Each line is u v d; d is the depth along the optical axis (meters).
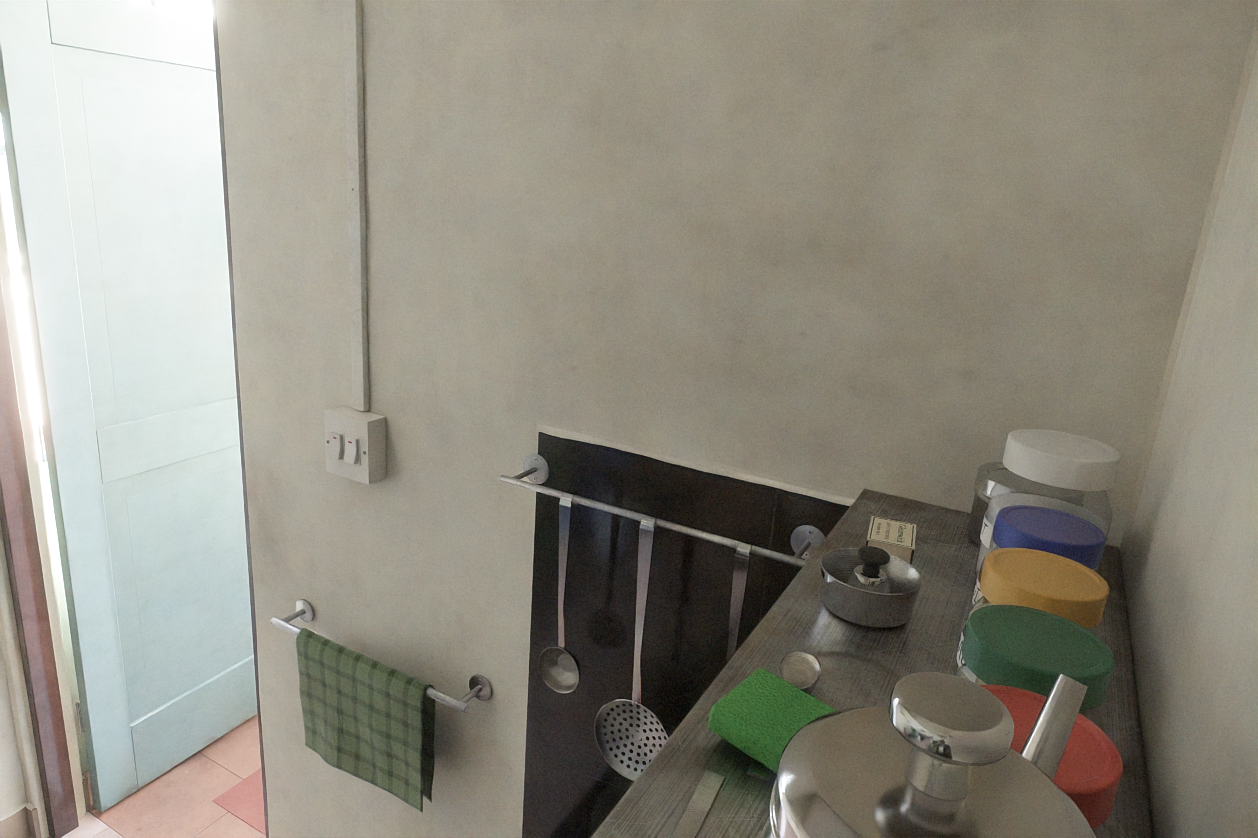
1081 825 0.192
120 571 2.078
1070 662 0.354
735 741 0.400
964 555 0.655
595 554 0.992
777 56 0.766
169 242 2.033
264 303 1.201
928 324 0.750
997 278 0.714
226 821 2.161
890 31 0.714
